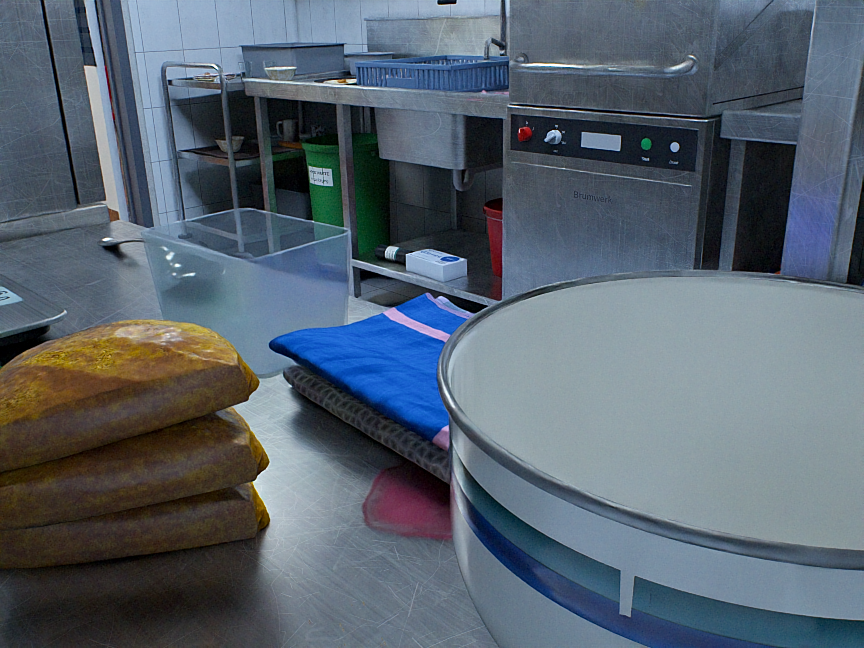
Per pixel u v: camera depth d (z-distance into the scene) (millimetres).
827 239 629
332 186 3584
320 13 4182
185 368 402
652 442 445
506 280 2711
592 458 438
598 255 2418
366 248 3701
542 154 2468
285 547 435
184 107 4010
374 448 531
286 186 4425
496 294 2925
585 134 2337
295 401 598
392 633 372
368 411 548
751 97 2220
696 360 435
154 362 403
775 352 421
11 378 403
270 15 4218
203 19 3972
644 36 2137
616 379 437
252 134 4308
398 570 414
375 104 2996
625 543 230
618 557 233
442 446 470
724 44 2053
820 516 412
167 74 3911
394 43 3837
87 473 396
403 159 3163
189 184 4124
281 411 584
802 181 631
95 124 4002
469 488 288
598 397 438
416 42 3736
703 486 439
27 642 373
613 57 2217
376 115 3198
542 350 411
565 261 2512
